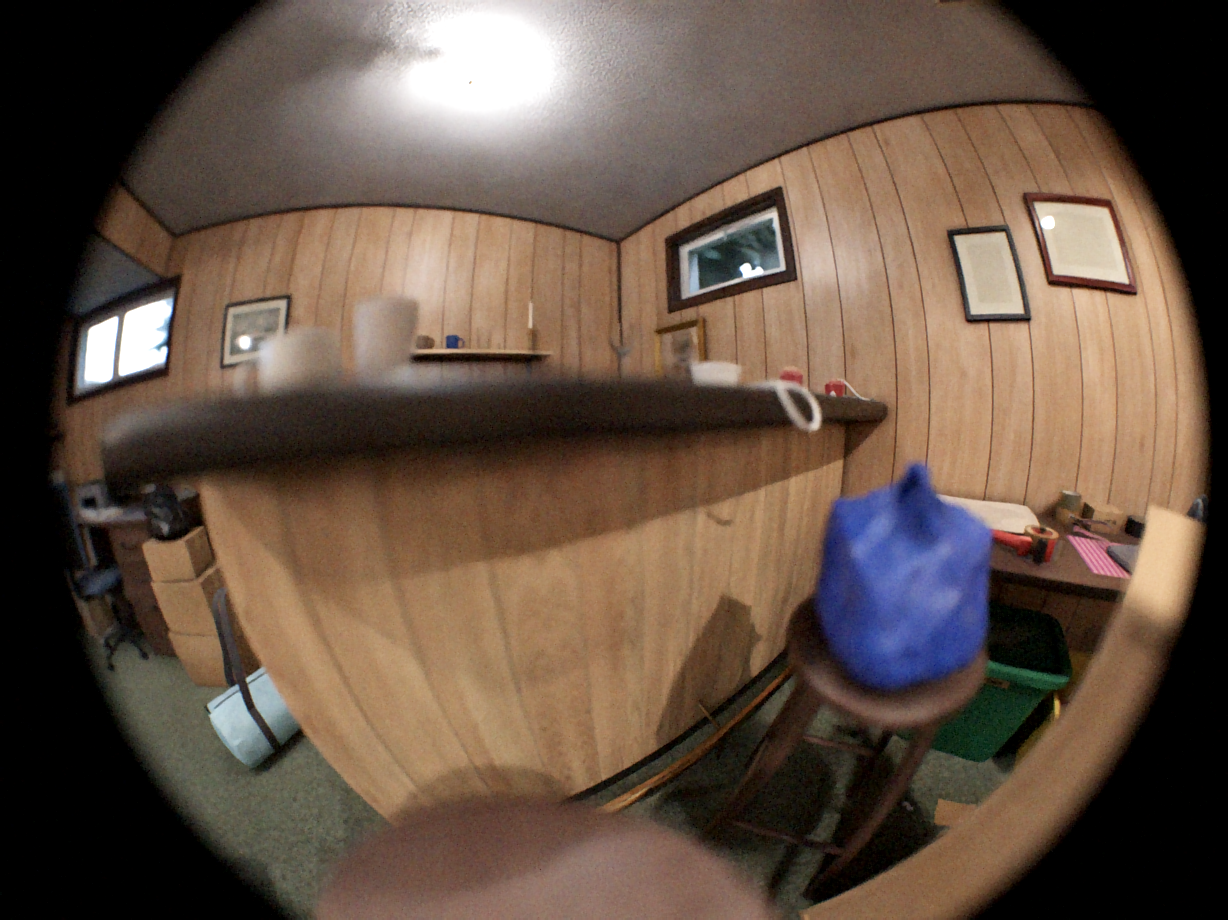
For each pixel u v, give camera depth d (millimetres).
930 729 191
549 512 466
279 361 197
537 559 460
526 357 1990
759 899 60
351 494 303
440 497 373
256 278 902
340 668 278
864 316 1065
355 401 170
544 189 1566
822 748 649
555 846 120
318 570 274
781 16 339
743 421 417
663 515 600
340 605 290
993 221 493
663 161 1345
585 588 514
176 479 79
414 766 323
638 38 544
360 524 311
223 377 869
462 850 97
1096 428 300
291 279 1065
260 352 1019
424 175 1181
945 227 674
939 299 788
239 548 201
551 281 2078
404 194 1287
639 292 2218
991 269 568
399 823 100
